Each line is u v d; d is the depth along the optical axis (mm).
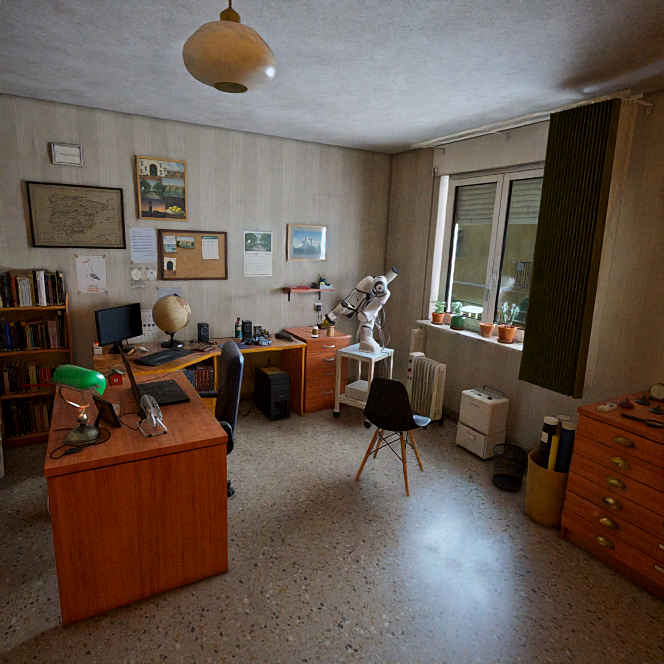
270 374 4016
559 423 2670
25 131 3218
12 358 3466
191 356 3453
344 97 2905
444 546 2461
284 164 4213
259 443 3594
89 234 3538
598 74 2357
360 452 3509
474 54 2167
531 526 2666
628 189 2747
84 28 2049
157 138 3643
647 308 2701
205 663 1739
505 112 3098
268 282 4381
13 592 2040
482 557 2387
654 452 2086
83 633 1848
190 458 1996
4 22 2020
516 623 1978
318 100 2990
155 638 1838
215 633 1871
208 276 4069
